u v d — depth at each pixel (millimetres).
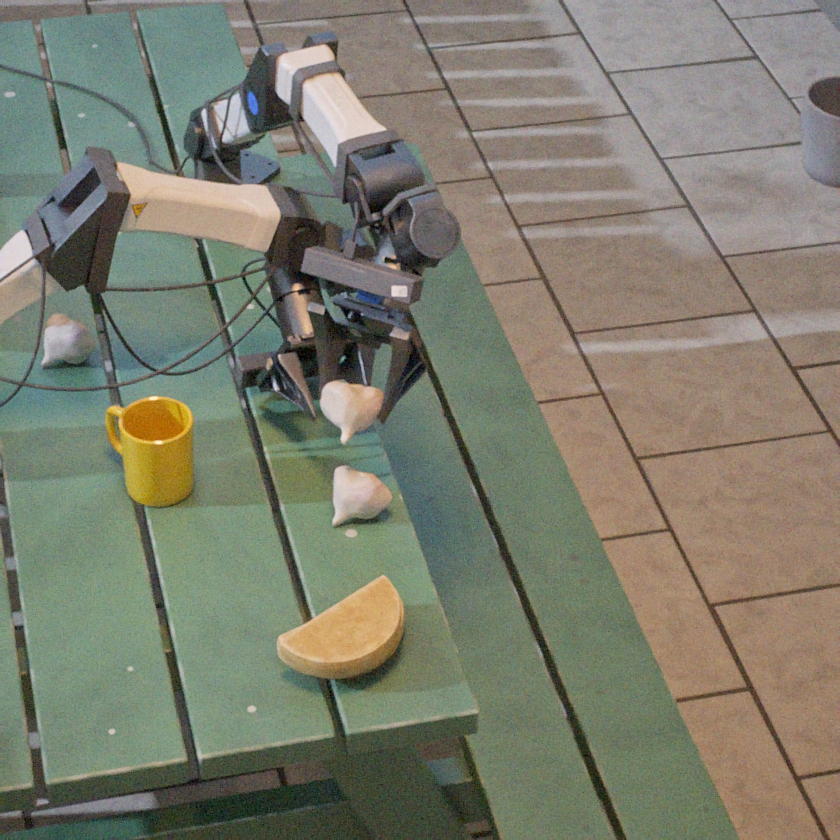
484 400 2843
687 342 3677
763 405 3541
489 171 4107
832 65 4482
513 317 3720
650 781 2314
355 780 2243
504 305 3748
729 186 4088
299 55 2282
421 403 2833
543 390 3555
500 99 4328
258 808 2311
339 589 2128
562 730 2370
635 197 4044
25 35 3022
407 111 4277
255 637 2070
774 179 4113
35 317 2480
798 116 4308
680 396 3554
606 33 4567
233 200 2197
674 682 3022
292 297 2275
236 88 2436
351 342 2252
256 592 2121
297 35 4516
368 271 2064
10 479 2247
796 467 3414
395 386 2162
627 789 2303
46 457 2278
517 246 3899
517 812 2273
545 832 2252
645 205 4022
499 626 2499
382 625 2014
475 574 2569
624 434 3472
